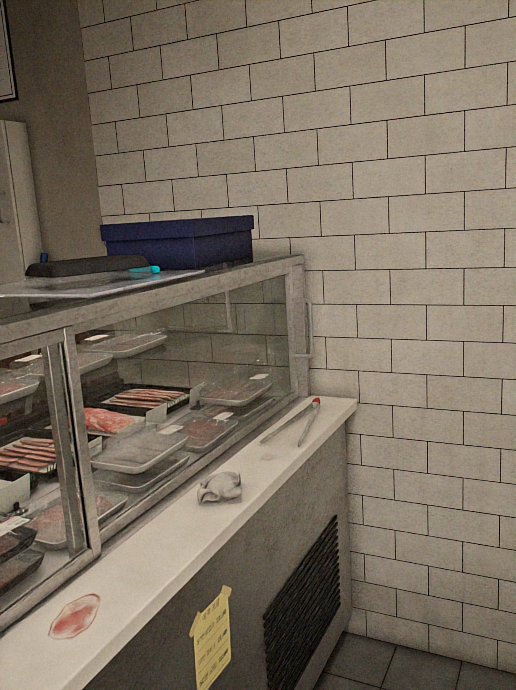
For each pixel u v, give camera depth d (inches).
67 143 84.58
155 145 78.69
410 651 77.27
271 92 70.68
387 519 75.54
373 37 64.70
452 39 61.54
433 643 76.34
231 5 70.58
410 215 66.84
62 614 36.10
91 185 84.31
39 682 30.83
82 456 40.29
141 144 79.55
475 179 63.30
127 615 35.63
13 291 46.19
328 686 72.45
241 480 52.67
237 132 73.49
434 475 71.78
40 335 36.70
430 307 67.96
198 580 44.90
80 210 86.01
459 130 62.99
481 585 72.09
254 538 53.01
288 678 60.45
